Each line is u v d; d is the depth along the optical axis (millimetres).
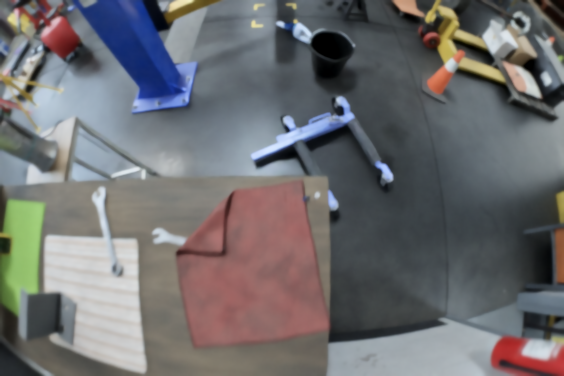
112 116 1616
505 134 1484
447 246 1294
